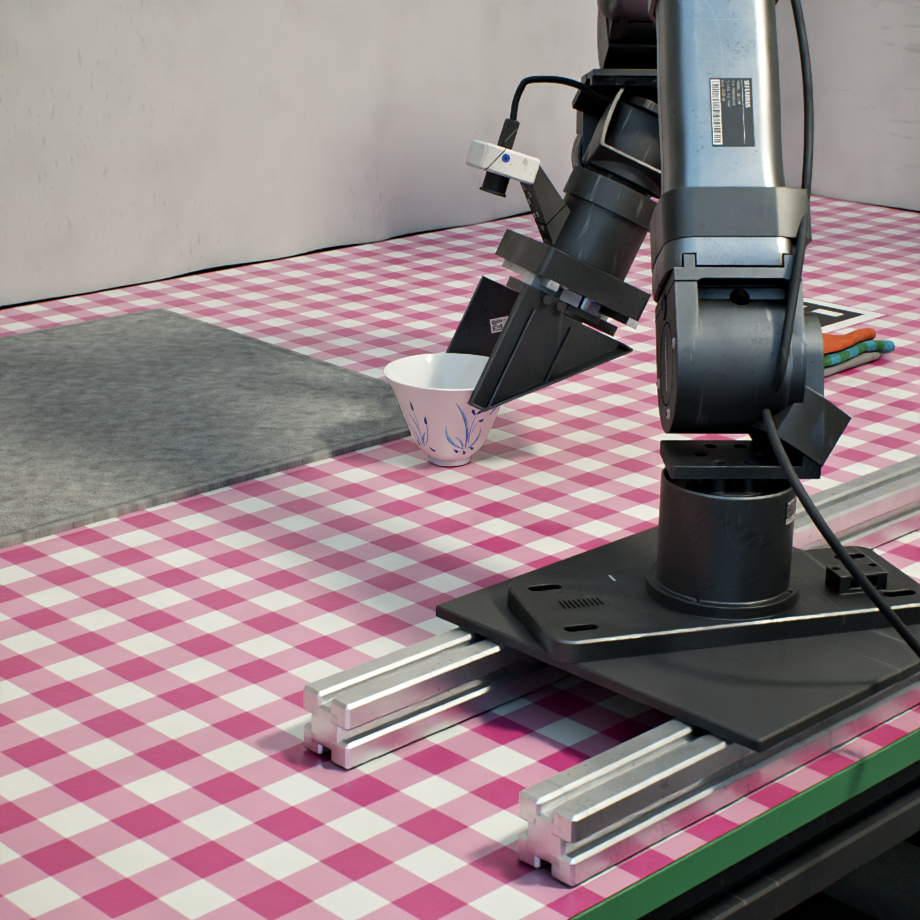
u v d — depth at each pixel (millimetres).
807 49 878
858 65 2018
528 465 1198
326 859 741
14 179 1544
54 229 1579
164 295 1608
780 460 803
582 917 710
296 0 1700
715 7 883
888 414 1314
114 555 1042
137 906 708
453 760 821
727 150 867
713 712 786
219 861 739
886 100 2008
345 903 711
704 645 846
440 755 825
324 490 1148
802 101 2083
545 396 1343
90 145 1581
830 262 1769
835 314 1580
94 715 857
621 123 1161
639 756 764
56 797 785
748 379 839
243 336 1469
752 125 870
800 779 809
